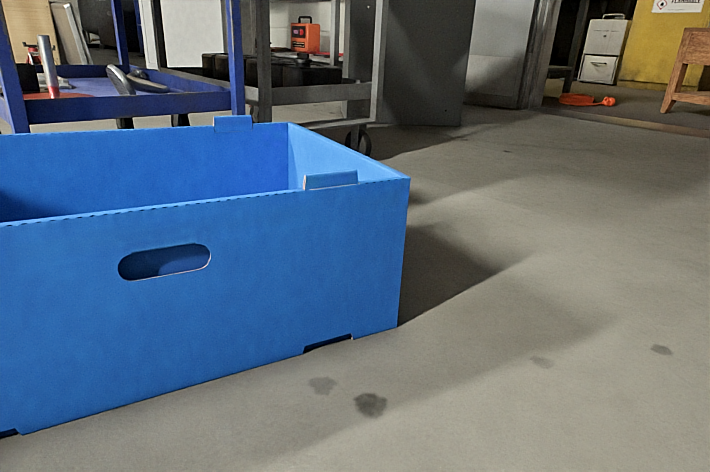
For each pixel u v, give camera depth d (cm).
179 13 299.5
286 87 129.2
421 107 219.4
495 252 96.1
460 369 62.3
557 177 149.2
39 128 180.2
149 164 83.6
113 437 50.1
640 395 59.5
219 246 52.2
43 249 44.4
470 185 137.6
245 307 56.5
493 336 69.4
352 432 51.9
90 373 50.6
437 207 119.3
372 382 59.3
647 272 90.8
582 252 98.0
